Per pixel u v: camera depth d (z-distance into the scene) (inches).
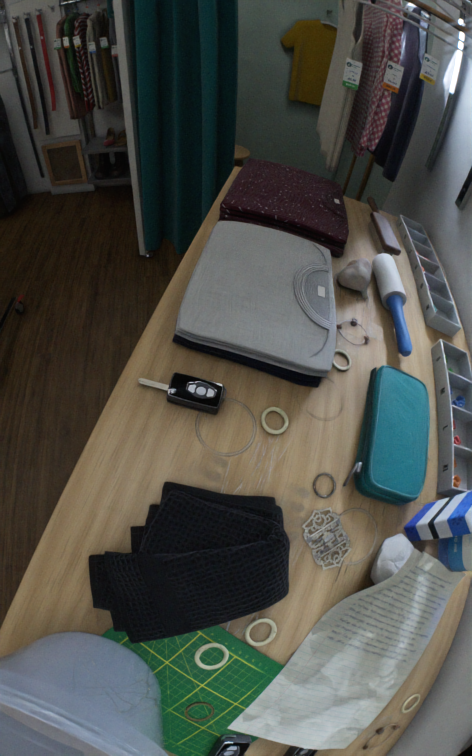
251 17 38.89
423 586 7.93
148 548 9.88
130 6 22.43
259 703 6.24
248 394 14.26
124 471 12.58
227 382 14.66
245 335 13.88
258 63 51.17
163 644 8.37
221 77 31.54
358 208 24.11
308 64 46.45
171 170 49.66
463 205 15.39
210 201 47.32
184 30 24.79
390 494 10.14
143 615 8.51
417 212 25.15
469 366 12.84
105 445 13.23
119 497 11.97
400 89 14.37
